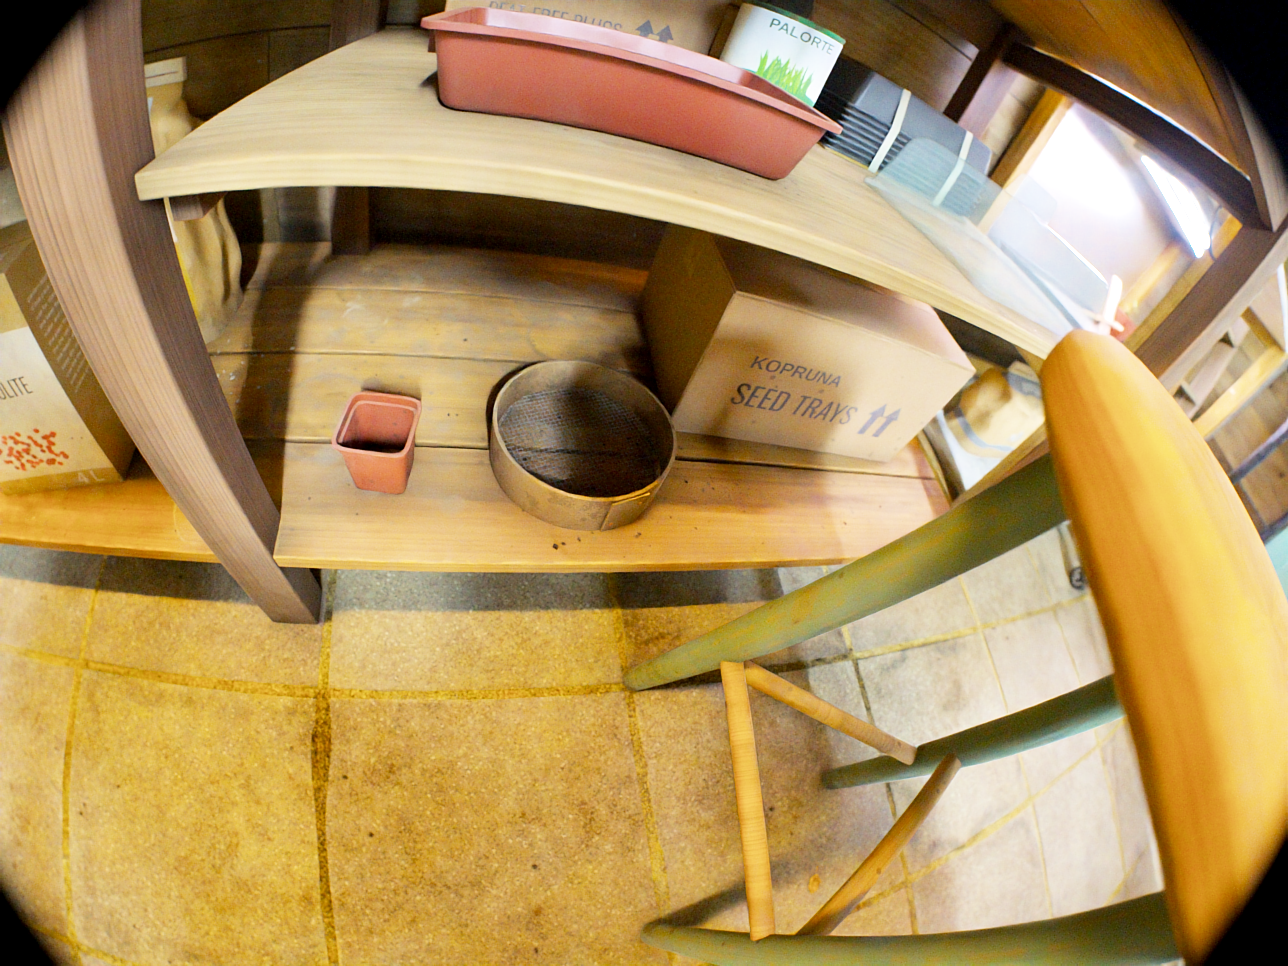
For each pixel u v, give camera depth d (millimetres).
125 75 86
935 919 473
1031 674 778
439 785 455
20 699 286
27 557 372
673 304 586
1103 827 608
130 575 438
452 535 437
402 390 511
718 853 487
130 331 165
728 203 213
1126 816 635
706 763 548
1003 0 317
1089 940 84
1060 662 824
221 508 298
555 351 612
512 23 260
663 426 534
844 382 540
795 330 472
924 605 789
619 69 195
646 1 321
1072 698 249
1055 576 983
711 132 232
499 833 444
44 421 248
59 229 106
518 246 748
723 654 381
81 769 294
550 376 539
